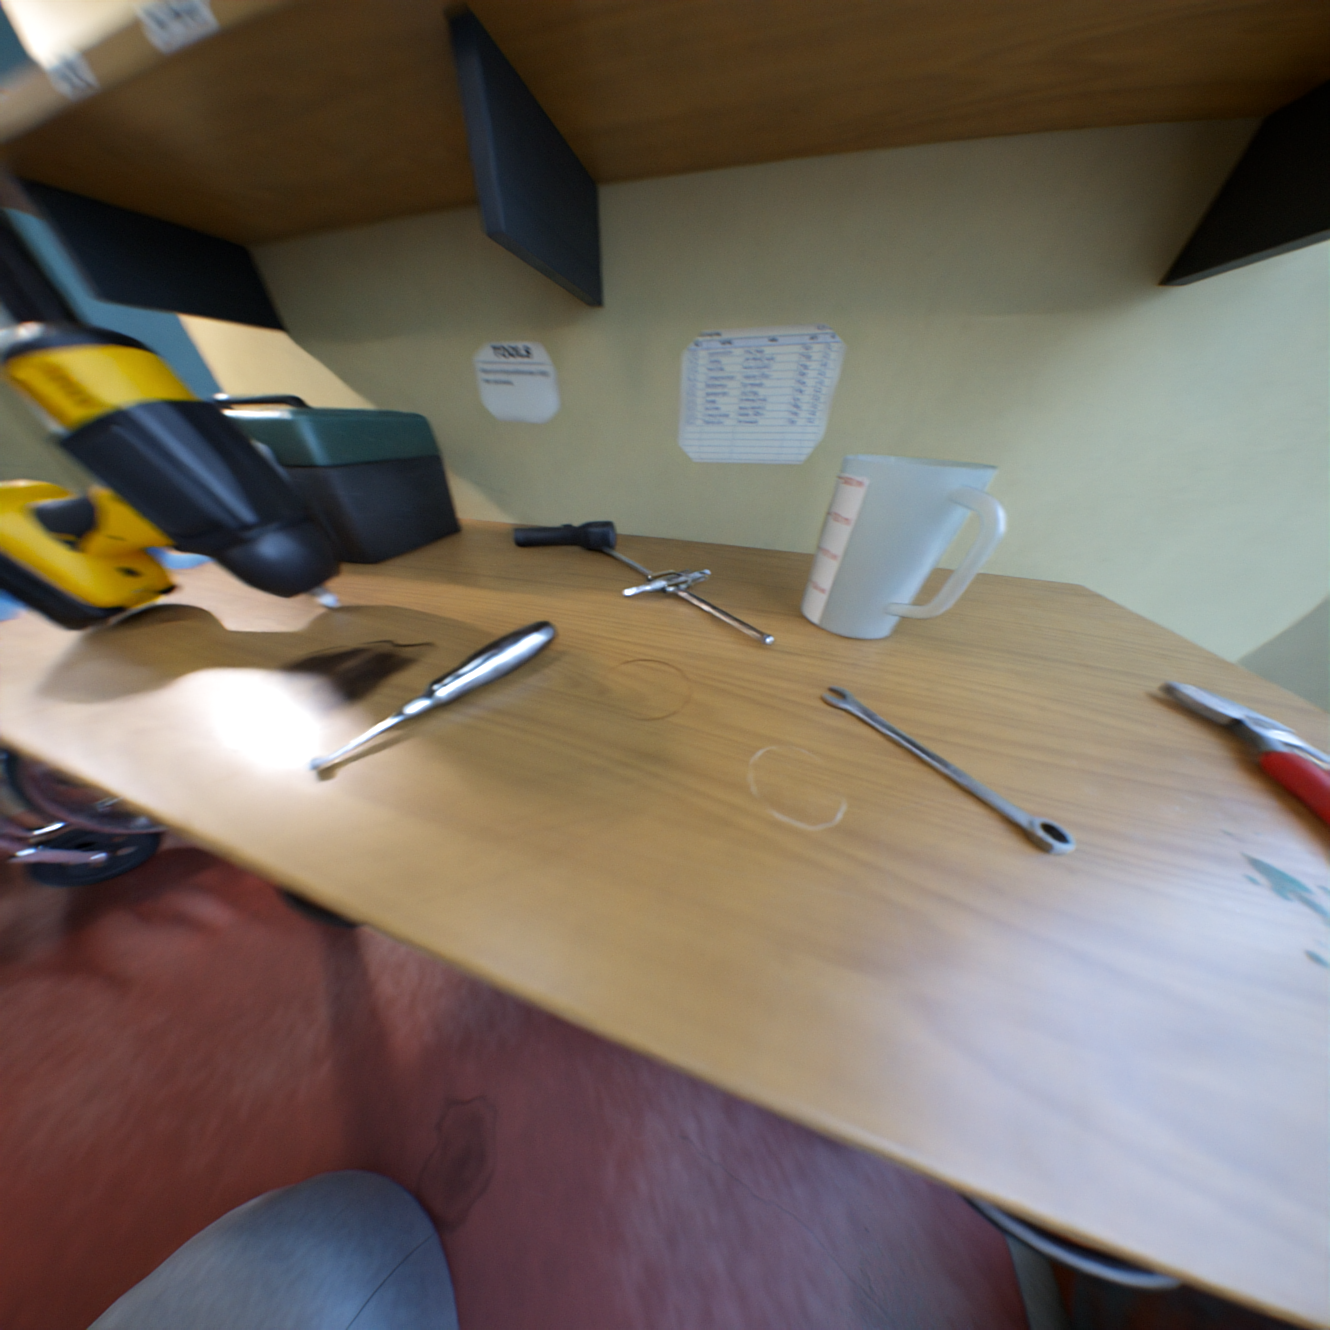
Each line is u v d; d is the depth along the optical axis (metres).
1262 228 0.234
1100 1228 0.081
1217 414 0.337
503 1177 0.551
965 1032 0.110
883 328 0.371
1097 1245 0.081
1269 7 0.174
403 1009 0.711
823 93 0.251
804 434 0.449
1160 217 0.281
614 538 0.531
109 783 0.178
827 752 0.206
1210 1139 0.092
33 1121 0.569
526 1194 0.538
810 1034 0.109
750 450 0.477
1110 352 0.334
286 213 0.411
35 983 0.716
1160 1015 0.113
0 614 0.325
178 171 0.333
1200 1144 0.091
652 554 0.511
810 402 0.427
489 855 0.153
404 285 0.472
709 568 0.466
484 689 0.248
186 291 0.448
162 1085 0.613
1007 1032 0.110
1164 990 0.118
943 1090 0.100
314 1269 0.400
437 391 0.549
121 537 0.270
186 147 0.303
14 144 0.286
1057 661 0.295
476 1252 0.496
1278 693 0.265
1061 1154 0.090
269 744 0.201
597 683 0.256
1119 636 0.336
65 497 0.275
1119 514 0.405
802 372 0.412
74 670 0.257
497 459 0.592
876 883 0.147
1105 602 0.406
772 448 0.468
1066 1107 0.097
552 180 0.298
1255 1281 0.075
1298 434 0.327
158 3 0.205
